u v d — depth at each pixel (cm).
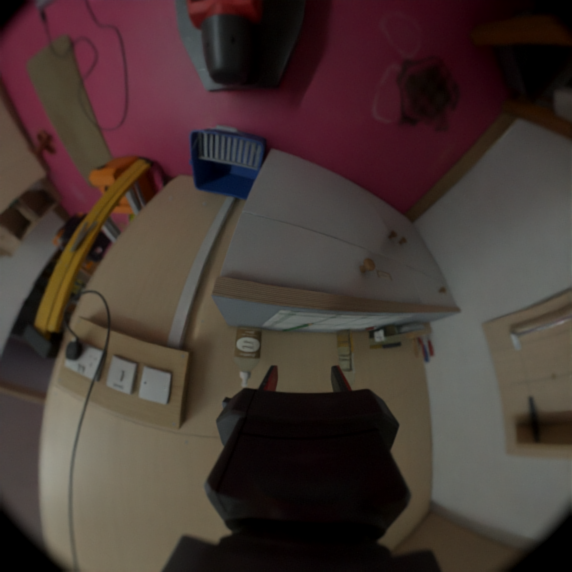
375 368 49.5
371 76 29.2
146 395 19.8
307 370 42.1
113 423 13.2
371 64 24.8
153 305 35.2
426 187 70.8
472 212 45.1
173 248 47.3
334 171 74.6
